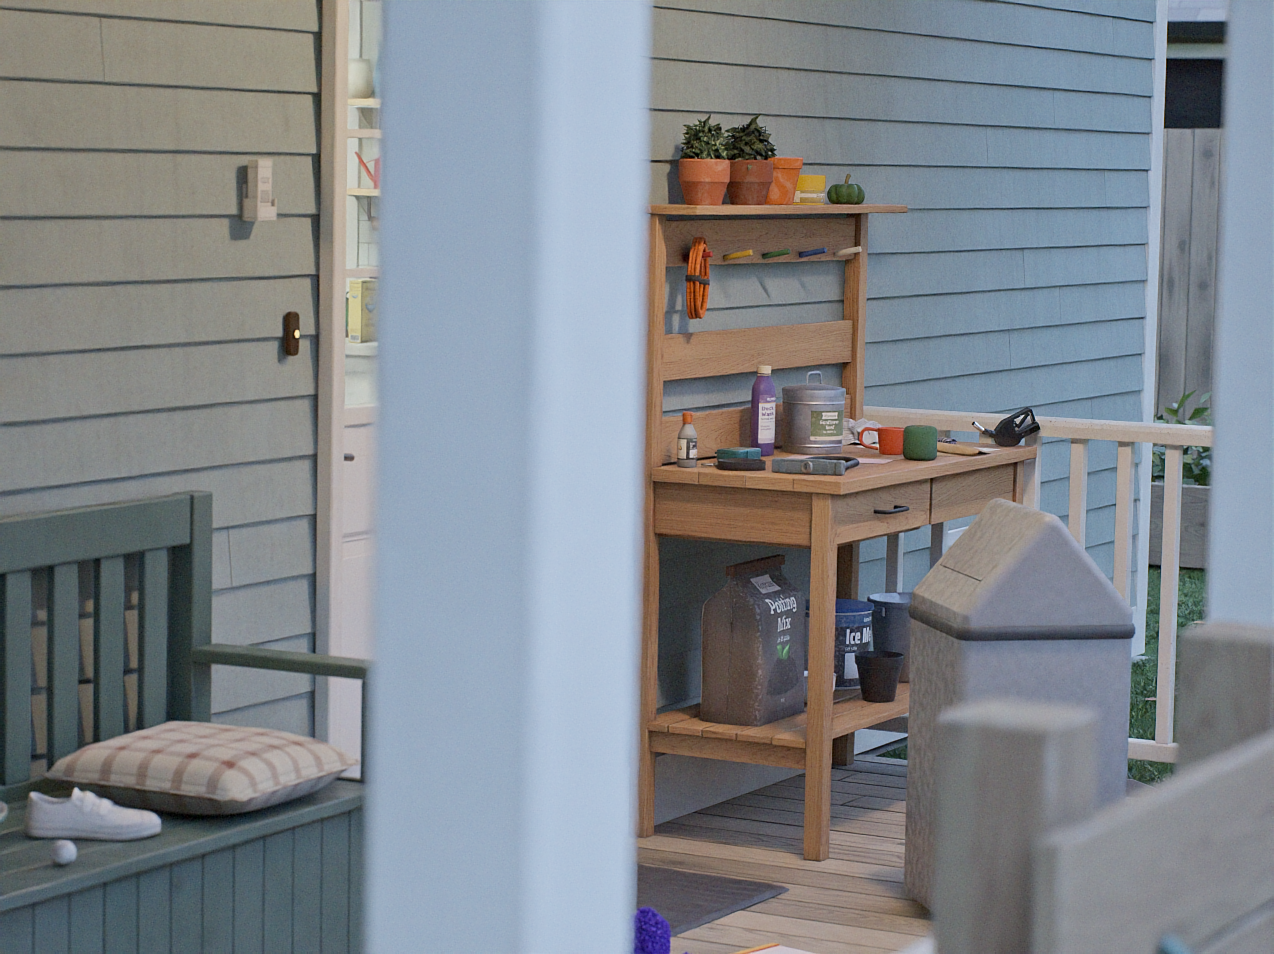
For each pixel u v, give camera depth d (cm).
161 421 583.1
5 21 539.0
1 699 541.1
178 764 532.3
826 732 718.9
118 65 564.9
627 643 198.0
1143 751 805.3
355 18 1147.6
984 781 231.3
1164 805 243.5
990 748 230.9
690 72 750.3
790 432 775.9
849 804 786.2
